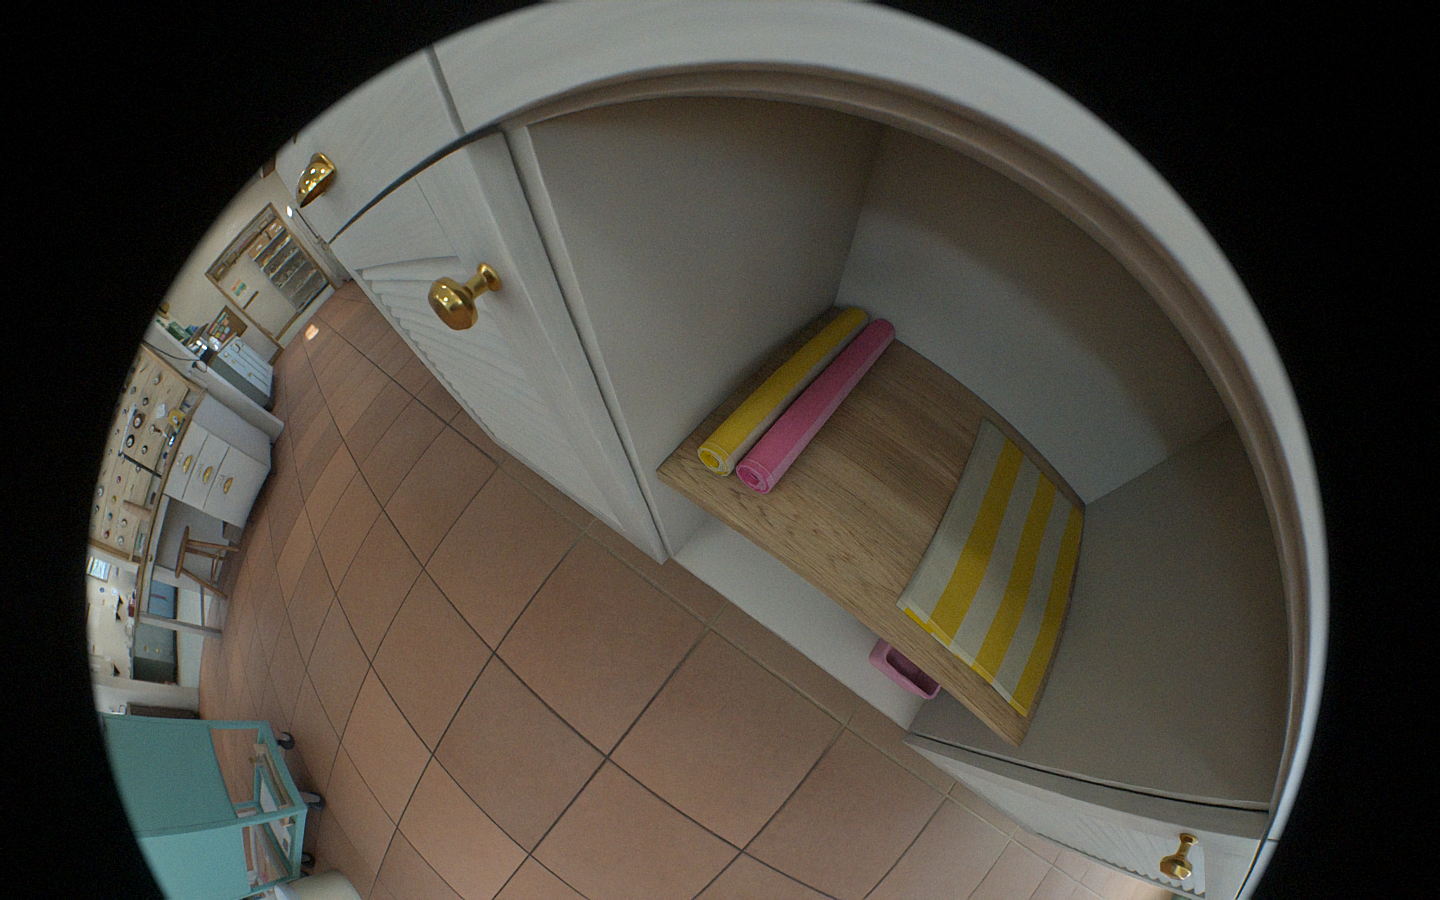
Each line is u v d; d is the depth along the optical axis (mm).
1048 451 311
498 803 599
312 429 884
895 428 324
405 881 535
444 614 682
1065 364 201
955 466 315
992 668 269
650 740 627
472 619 678
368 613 687
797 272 243
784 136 85
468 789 604
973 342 279
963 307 248
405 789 597
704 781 610
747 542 563
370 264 120
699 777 612
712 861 576
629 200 90
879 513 305
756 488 304
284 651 669
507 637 669
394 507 746
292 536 761
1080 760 170
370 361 940
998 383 299
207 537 606
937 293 256
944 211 153
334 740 614
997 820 557
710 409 324
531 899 550
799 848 577
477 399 395
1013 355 251
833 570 295
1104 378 167
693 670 652
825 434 322
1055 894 465
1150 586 159
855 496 308
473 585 693
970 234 159
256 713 617
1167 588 134
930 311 285
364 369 928
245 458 591
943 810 576
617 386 195
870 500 307
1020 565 290
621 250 114
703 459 306
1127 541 208
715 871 571
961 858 544
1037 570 289
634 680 650
